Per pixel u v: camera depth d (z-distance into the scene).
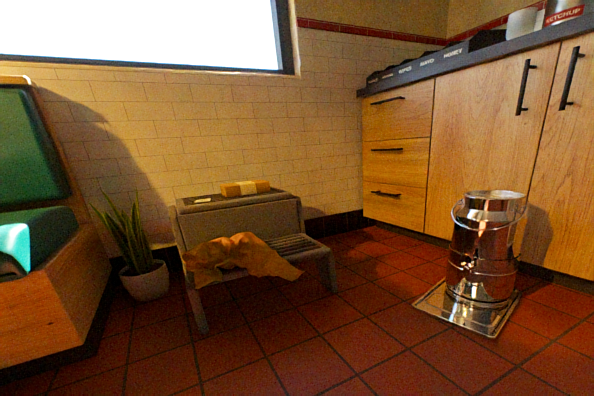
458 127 0.931
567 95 0.646
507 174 0.837
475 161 0.911
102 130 0.916
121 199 1.000
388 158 1.247
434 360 0.609
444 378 0.562
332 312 0.809
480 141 0.880
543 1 1.082
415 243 1.296
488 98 0.828
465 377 0.561
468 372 0.572
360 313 0.795
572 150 0.693
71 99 0.859
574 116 0.674
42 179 0.769
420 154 1.091
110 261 1.038
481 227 0.708
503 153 0.832
